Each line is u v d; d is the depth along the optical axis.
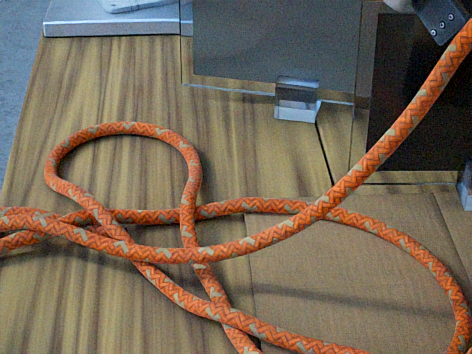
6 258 0.514
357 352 0.431
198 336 0.465
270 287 0.491
